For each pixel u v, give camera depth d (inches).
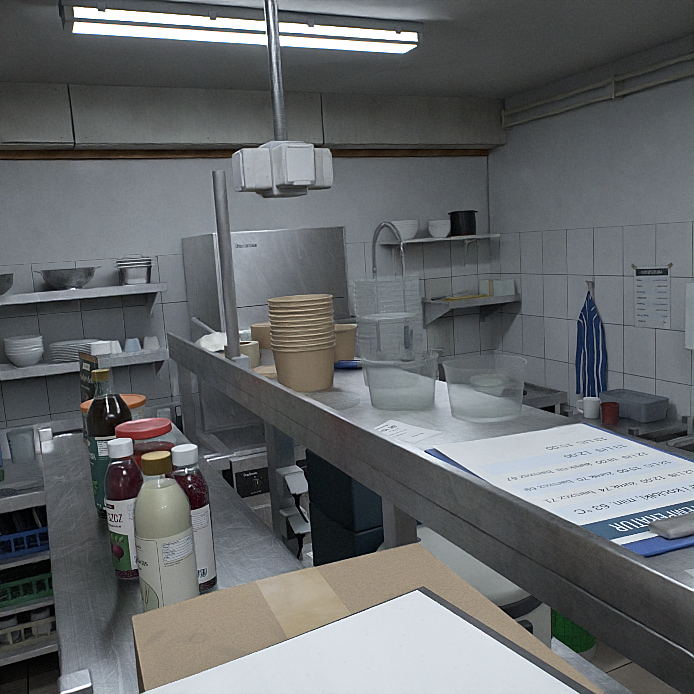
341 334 55.55
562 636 112.45
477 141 161.15
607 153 137.30
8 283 121.49
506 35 111.26
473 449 31.19
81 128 125.42
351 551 62.35
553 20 104.87
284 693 14.76
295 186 50.39
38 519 116.38
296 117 142.16
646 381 135.01
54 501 50.86
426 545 56.35
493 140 162.98
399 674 15.18
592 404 132.01
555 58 128.26
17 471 123.72
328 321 46.81
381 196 161.15
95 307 137.17
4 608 112.36
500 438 32.70
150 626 18.26
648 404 126.26
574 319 150.95
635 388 137.72
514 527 21.35
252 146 141.69
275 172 50.50
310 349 46.04
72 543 43.11
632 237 133.95
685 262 123.87
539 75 141.49
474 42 114.13
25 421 134.01
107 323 138.46
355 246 159.56
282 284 122.94
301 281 124.39
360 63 122.91
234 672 15.56
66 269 123.07
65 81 122.34
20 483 116.86
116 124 127.83
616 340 140.76
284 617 18.12
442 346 172.50
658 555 20.57
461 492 23.89
